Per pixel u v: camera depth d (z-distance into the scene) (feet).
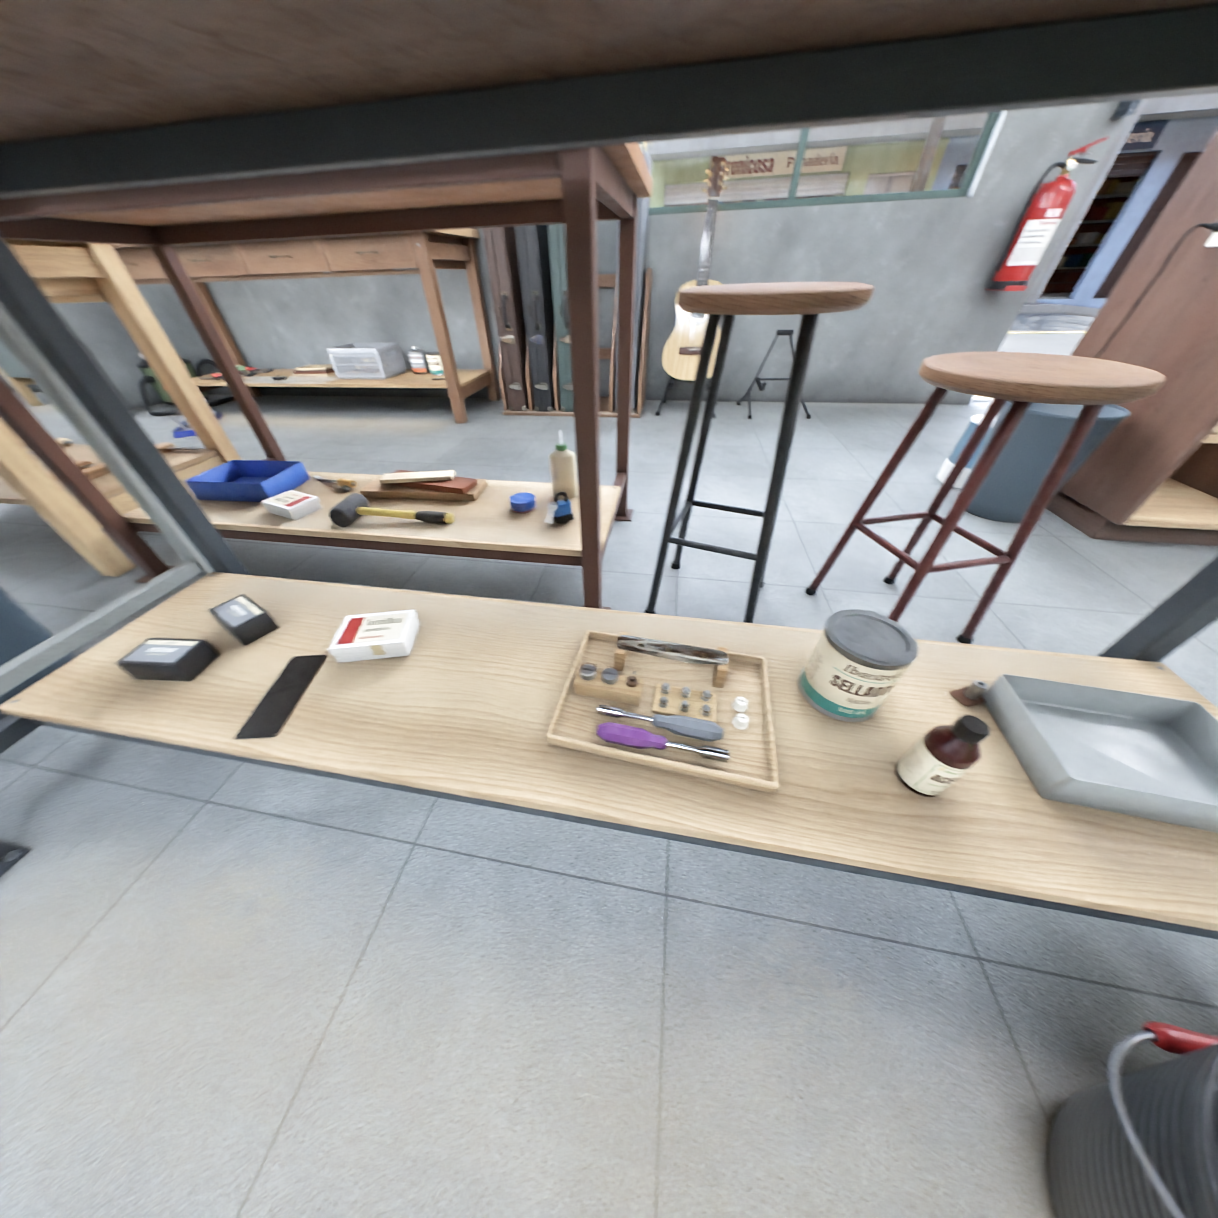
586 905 1.840
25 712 2.015
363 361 8.444
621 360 3.699
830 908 1.807
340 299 8.871
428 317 8.792
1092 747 1.697
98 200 2.034
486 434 7.439
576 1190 1.268
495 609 2.536
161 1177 1.308
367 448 7.004
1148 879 1.344
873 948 1.697
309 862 2.009
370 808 2.207
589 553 2.877
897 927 1.748
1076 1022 1.516
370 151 1.378
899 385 8.079
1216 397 3.246
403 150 1.362
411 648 2.278
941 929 1.739
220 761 2.452
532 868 1.962
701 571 3.859
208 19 0.883
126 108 1.298
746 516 4.691
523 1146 1.335
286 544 4.485
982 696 1.909
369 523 3.489
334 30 0.937
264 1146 1.350
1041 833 1.461
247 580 2.864
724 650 2.001
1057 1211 1.182
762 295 1.788
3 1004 1.638
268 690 2.069
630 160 2.106
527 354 7.871
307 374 8.973
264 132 1.395
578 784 1.649
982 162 6.178
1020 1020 1.525
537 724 1.876
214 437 4.806
